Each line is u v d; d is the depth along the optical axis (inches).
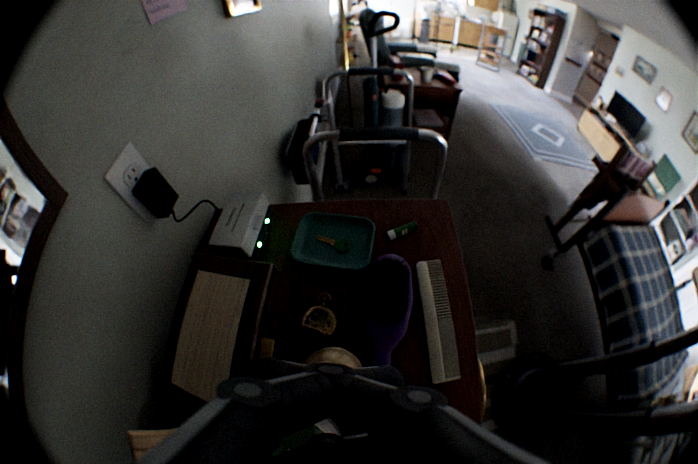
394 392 2.23
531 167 65.95
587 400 25.64
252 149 23.19
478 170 64.37
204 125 14.17
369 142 45.29
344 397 2.27
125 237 7.74
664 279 17.15
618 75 44.69
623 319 19.11
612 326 21.16
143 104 7.57
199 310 8.30
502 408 29.45
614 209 24.17
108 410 3.63
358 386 2.38
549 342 36.42
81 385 2.74
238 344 7.63
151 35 5.74
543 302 41.63
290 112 35.35
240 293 8.76
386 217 14.60
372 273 11.87
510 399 30.13
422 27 141.14
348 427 3.35
